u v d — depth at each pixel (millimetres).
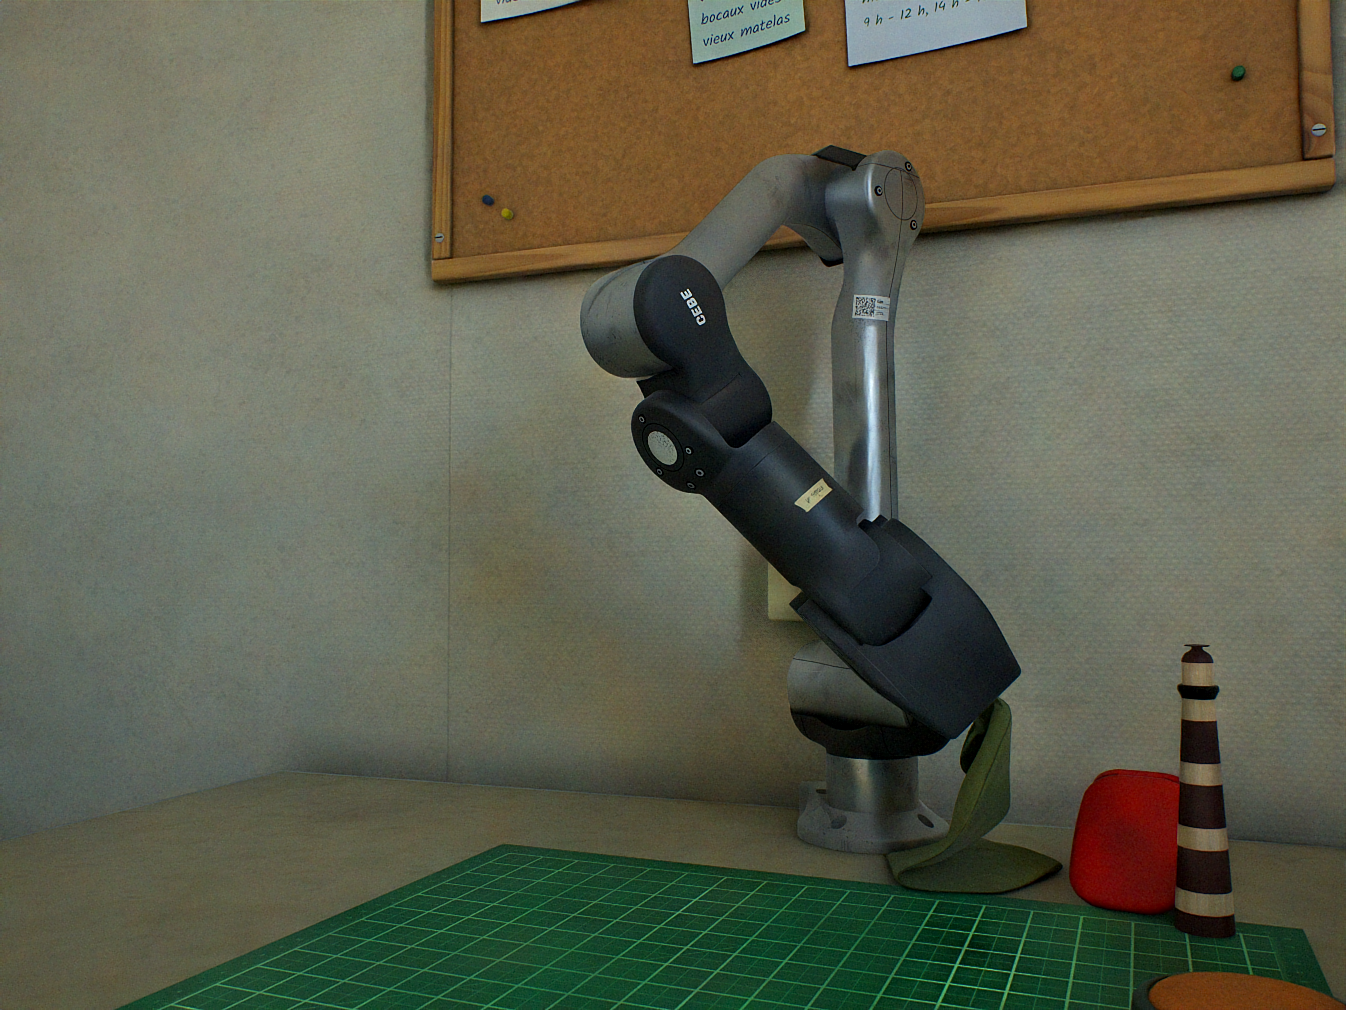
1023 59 871
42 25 1263
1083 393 857
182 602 1152
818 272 935
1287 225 814
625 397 990
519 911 611
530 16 1026
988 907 616
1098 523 849
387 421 1076
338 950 548
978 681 664
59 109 1247
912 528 897
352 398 1091
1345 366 797
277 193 1135
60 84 1248
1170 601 829
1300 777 794
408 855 743
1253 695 807
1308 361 805
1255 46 814
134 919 607
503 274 1019
